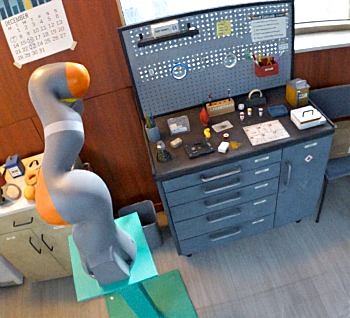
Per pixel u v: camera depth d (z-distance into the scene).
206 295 1.806
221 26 1.462
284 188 1.670
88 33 1.398
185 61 1.557
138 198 2.225
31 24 1.284
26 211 1.484
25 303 1.893
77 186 0.890
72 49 1.429
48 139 0.938
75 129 0.961
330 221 2.018
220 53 1.565
